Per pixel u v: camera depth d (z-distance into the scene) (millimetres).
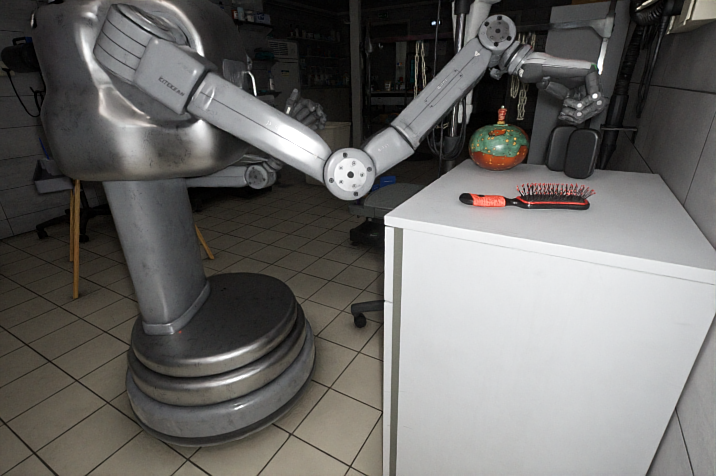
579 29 2578
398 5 7751
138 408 1054
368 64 2135
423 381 718
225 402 1043
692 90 737
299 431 1102
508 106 7397
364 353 1412
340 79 9049
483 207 657
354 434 1088
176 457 1034
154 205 990
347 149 759
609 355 522
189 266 1167
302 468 996
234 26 963
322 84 7645
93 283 1965
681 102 800
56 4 755
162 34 666
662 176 832
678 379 488
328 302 1745
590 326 521
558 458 625
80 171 847
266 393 1076
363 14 8215
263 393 1074
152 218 988
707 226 529
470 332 625
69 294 1866
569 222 580
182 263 1124
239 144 982
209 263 2156
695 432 442
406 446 810
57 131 809
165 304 1072
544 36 6704
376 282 1909
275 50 4564
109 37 641
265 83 4443
